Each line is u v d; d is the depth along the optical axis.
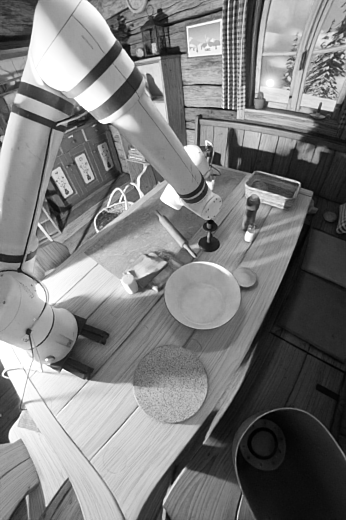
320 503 0.384
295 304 0.846
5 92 1.533
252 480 0.445
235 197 1.008
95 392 0.509
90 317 0.677
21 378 0.547
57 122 0.364
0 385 1.165
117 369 0.549
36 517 0.490
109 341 0.611
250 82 1.185
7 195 0.395
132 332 0.622
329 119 1.051
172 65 1.322
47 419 0.459
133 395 0.496
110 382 0.526
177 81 1.445
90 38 0.212
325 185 1.281
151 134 0.387
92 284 0.773
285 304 0.870
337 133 1.035
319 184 1.309
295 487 0.424
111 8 1.295
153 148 0.417
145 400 0.476
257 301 0.626
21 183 0.394
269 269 0.697
